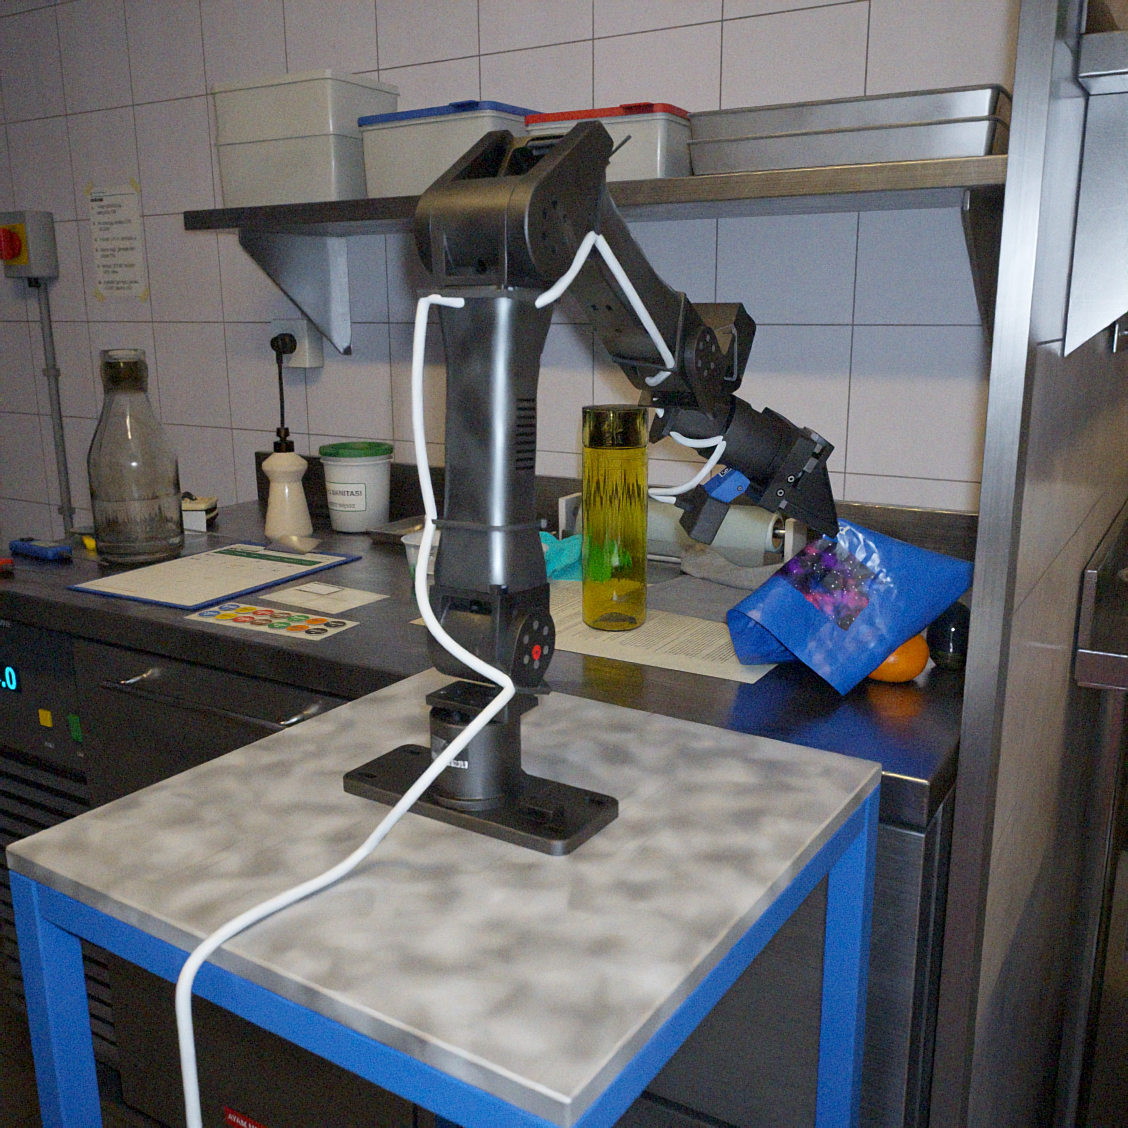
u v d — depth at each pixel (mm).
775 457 975
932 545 1465
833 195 1226
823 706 1005
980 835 833
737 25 1489
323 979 560
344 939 596
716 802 756
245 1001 592
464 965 571
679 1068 1036
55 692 1509
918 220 1421
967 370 1426
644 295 823
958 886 850
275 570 1517
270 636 1228
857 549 1036
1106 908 1307
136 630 1310
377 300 1895
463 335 694
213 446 2176
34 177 2290
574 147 690
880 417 1496
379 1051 539
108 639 1342
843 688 1014
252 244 1752
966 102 1142
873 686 1056
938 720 970
